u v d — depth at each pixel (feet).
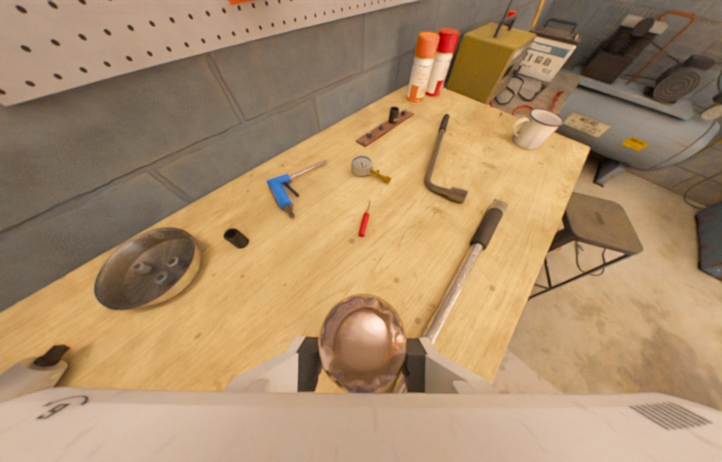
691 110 4.235
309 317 1.031
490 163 1.730
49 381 0.783
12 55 0.619
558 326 3.765
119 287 1.026
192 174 1.298
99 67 0.756
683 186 5.655
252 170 1.584
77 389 0.166
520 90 3.241
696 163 5.242
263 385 0.204
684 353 3.583
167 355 0.923
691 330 3.798
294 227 1.316
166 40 0.840
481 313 1.070
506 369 1.220
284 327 1.003
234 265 1.164
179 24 0.840
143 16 0.761
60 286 1.067
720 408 3.167
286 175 1.460
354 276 1.154
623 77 5.171
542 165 1.742
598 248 4.713
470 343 0.993
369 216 1.383
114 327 0.975
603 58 4.563
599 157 6.498
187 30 0.867
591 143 5.450
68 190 0.932
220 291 1.084
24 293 1.025
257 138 1.481
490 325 1.040
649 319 3.884
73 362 0.894
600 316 3.886
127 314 1.008
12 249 0.906
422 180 1.588
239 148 1.426
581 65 5.521
